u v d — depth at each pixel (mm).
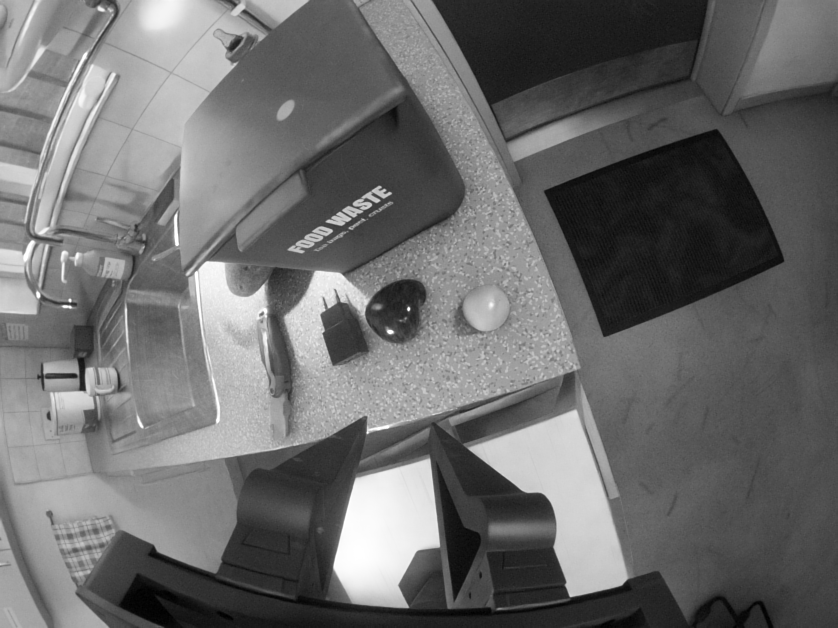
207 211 194
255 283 372
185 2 254
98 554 792
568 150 1104
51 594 474
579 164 1088
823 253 646
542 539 75
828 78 400
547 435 384
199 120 221
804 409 681
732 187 830
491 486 99
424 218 292
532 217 1161
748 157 789
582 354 1076
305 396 378
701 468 864
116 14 159
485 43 712
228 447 446
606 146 1043
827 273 640
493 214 295
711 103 837
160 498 1273
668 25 611
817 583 444
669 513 896
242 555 61
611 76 880
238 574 56
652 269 976
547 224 1138
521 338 282
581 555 351
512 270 287
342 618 53
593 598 62
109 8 145
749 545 714
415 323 297
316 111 156
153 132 458
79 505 856
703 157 875
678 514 880
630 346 1008
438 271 316
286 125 165
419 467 451
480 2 572
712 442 856
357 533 492
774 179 742
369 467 685
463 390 301
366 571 484
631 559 550
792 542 605
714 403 866
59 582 553
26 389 786
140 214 647
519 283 284
